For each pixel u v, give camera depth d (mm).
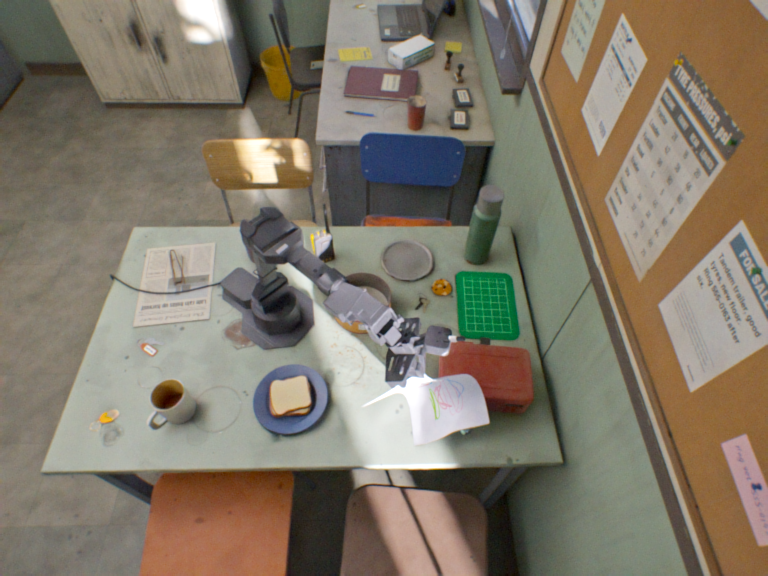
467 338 1362
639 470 862
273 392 1222
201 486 1392
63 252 2441
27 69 3307
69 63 3268
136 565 1663
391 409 1238
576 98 1091
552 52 1237
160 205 2646
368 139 1760
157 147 2924
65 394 2010
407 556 1303
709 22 657
